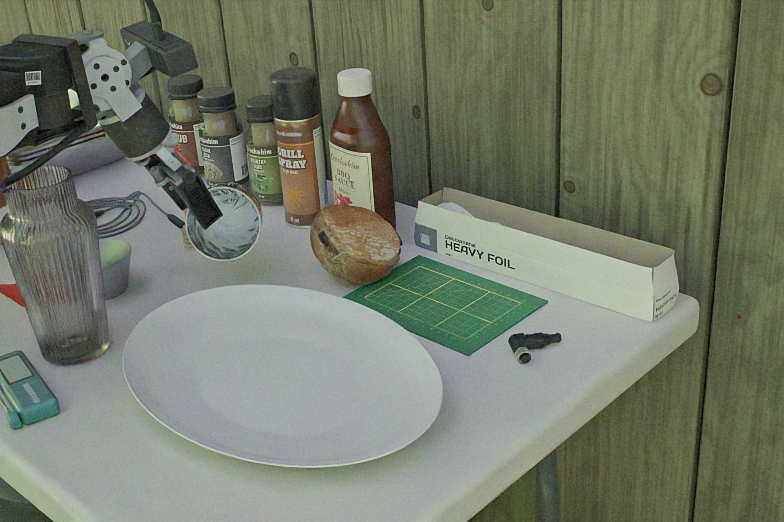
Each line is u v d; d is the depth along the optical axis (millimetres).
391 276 1136
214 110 1332
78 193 1419
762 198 1024
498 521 1514
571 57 1121
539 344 982
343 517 789
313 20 1403
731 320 1102
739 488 1179
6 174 1269
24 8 1947
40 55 890
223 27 1546
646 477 1274
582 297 1064
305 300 1058
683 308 1044
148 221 1318
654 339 1003
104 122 1006
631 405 1247
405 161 1366
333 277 1148
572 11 1098
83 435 906
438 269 1144
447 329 1026
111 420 924
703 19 997
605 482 1327
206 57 1594
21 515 1439
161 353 997
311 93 1202
